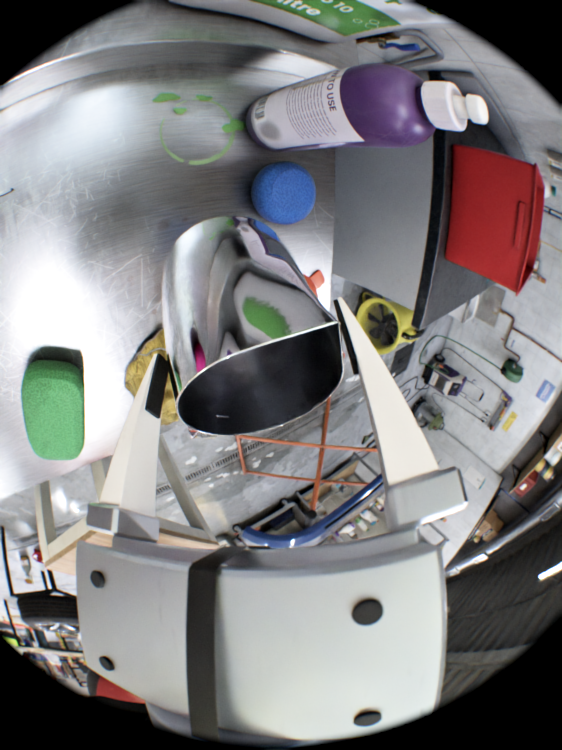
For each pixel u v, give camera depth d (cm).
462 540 246.8
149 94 13.0
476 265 45.7
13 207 11.8
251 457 212.5
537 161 45.0
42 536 37.0
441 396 395.5
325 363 15.2
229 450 192.1
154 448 11.2
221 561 5.2
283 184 22.1
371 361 8.7
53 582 81.4
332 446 175.4
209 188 21.5
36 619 51.0
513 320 248.4
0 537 96.4
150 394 11.8
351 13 5.8
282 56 12.7
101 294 21.0
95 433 27.0
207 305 10.9
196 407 14.8
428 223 48.3
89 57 5.7
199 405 15.2
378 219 59.1
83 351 22.3
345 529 269.6
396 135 11.3
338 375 13.7
